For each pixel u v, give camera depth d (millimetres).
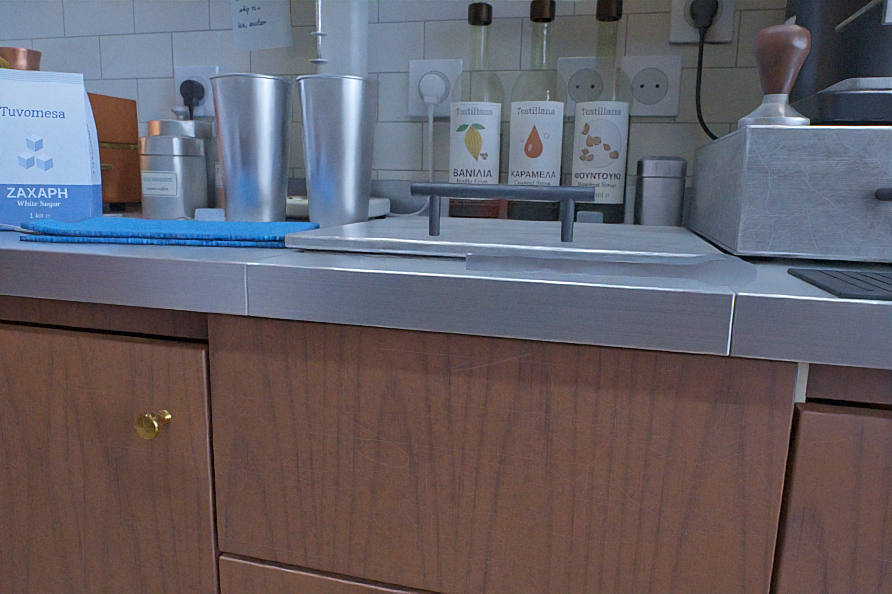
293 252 535
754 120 546
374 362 465
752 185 513
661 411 419
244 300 470
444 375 453
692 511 425
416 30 984
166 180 835
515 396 442
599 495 439
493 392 446
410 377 460
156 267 484
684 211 927
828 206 501
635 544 438
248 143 707
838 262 556
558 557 454
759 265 520
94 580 571
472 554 471
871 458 391
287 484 501
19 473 572
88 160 666
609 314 405
